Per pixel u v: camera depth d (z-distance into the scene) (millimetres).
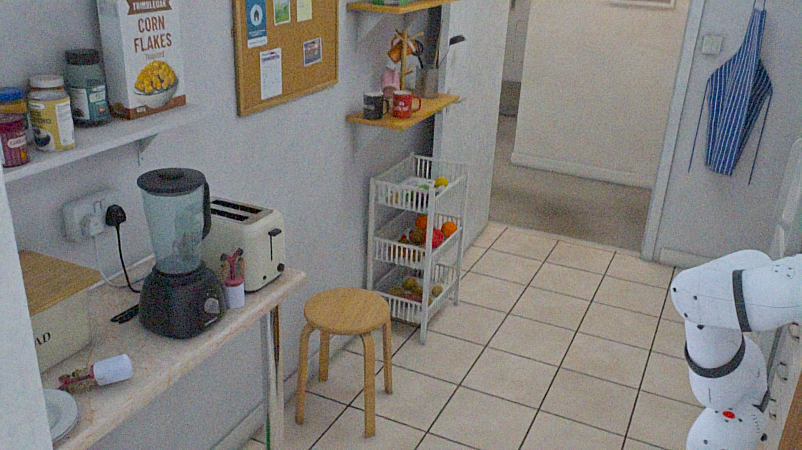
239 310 1781
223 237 1812
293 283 1936
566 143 5585
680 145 3983
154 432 2206
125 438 2092
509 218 4779
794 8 3544
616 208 5029
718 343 1175
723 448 1203
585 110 5437
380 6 2670
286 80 2437
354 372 3110
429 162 3823
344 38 2752
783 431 2286
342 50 2757
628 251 4369
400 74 2992
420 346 3319
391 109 2998
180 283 1626
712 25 3718
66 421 1344
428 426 2804
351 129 2953
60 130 1475
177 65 1822
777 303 971
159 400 2195
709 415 1246
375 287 3418
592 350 3352
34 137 1487
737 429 1213
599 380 3136
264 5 2243
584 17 5215
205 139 2138
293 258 2743
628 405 2983
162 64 1776
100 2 1640
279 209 2583
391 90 2983
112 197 1804
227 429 2573
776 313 974
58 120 1466
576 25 5257
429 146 3776
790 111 3701
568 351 3335
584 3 5183
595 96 5371
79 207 1717
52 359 1529
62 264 1576
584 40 5269
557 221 4767
